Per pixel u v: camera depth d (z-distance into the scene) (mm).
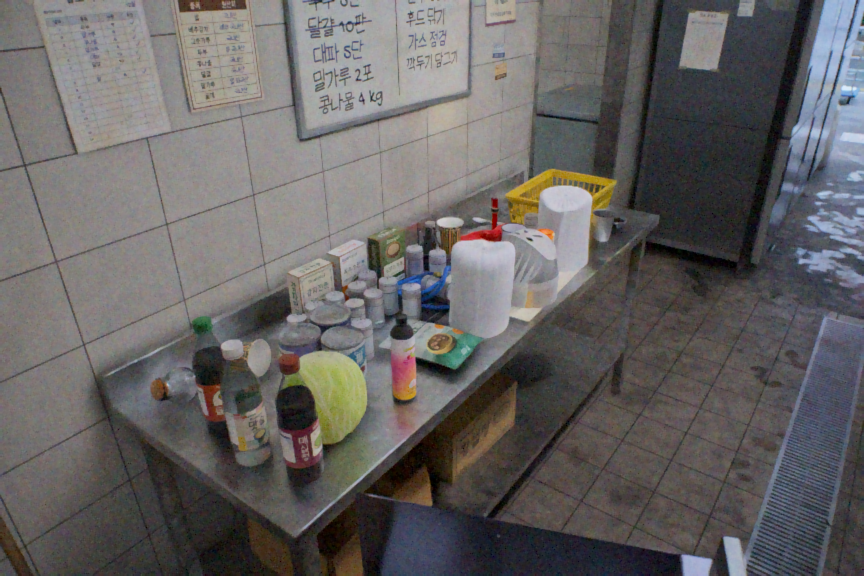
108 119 1224
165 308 1455
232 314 1574
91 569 1481
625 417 2610
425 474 1756
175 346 1460
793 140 3393
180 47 1305
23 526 1312
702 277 3783
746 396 2726
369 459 1207
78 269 1261
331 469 1184
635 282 2482
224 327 1565
